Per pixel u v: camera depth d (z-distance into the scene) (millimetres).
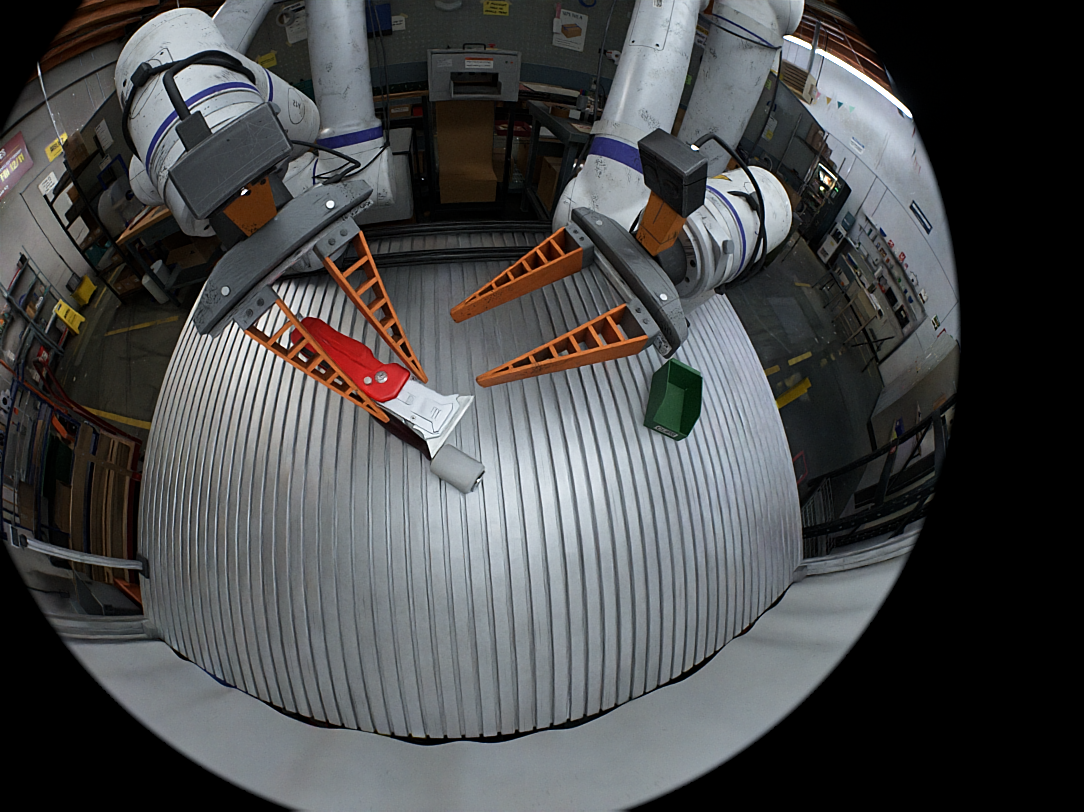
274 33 821
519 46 1149
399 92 1499
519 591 355
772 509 336
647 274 180
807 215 2499
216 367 589
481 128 1568
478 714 198
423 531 421
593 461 481
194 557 317
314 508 431
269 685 174
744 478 405
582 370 589
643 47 186
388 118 502
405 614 330
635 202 291
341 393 188
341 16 289
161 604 201
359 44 358
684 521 386
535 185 1985
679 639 228
